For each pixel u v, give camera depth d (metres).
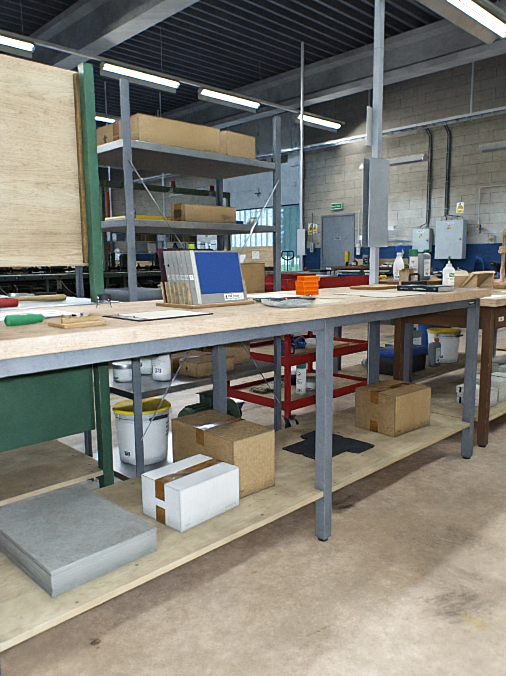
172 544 1.651
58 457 2.393
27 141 1.926
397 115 12.384
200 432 2.046
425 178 12.071
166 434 2.573
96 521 1.647
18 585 1.451
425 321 3.257
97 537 1.552
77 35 8.879
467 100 11.244
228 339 1.620
